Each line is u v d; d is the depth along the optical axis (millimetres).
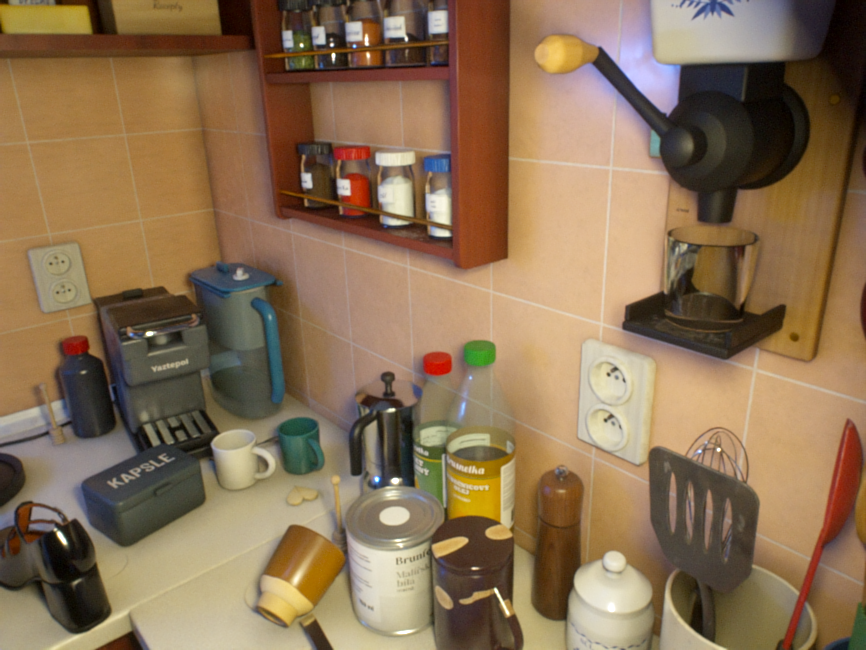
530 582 794
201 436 1059
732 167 441
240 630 739
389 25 716
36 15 870
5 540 839
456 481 761
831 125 459
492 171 696
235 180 1223
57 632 744
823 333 512
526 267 729
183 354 1009
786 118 460
